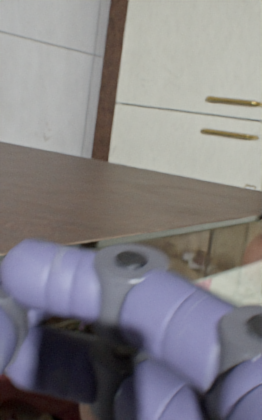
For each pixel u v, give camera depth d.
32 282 0.087
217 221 0.430
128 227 0.361
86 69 1.622
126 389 0.088
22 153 0.753
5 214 0.351
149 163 1.554
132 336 0.082
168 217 0.417
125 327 0.083
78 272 0.086
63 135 1.599
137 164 1.574
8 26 1.374
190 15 1.466
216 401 0.075
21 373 0.095
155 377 0.088
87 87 1.640
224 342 0.071
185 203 0.499
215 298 0.079
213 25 1.435
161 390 0.086
